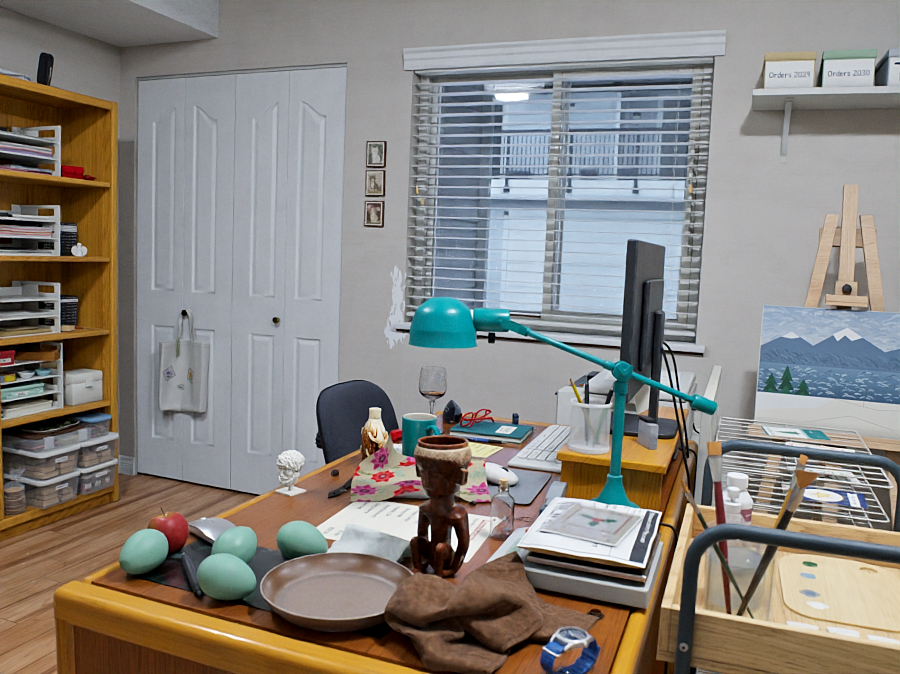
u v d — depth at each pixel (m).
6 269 3.270
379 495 1.471
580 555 1.056
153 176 3.801
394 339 3.370
